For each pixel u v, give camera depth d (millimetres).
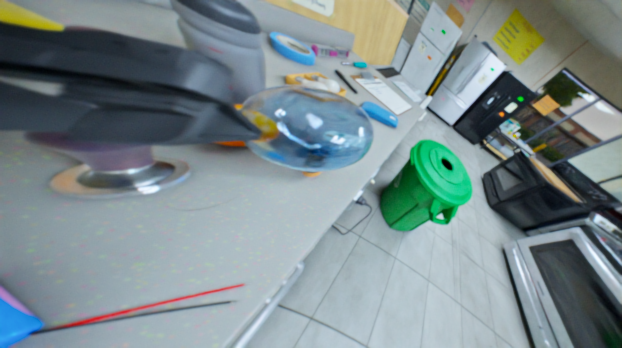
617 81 3454
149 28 394
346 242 1026
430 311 1079
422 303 1076
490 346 1191
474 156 3513
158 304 200
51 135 186
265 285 233
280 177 313
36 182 224
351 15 867
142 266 211
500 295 1483
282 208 285
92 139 94
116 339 189
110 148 198
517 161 2400
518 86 3085
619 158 4247
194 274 218
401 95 982
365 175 413
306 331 785
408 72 3443
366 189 1328
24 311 179
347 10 832
